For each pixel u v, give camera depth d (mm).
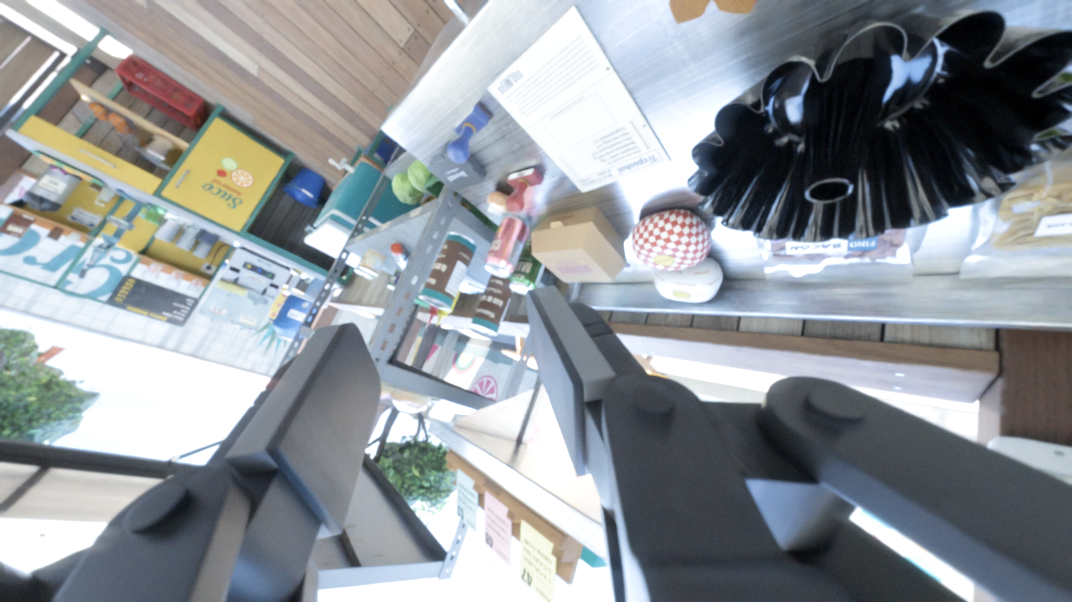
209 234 2523
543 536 429
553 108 409
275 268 2823
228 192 2435
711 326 681
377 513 970
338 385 62
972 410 2726
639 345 830
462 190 666
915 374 473
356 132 2120
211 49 1864
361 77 1661
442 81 433
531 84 389
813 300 524
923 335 473
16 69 2238
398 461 6748
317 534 50
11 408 6690
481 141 513
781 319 602
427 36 1328
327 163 2662
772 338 582
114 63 2378
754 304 581
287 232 3227
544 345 65
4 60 2207
